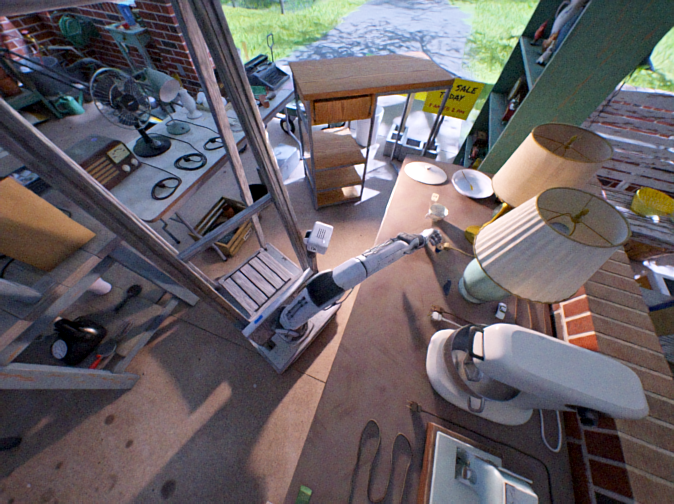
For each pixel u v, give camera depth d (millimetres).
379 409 709
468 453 612
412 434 679
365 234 1999
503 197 799
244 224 1825
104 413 1264
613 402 443
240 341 1490
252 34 5179
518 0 8324
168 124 1508
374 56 1637
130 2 2504
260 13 6236
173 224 1982
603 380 463
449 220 1141
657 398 634
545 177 679
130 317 1345
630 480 540
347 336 823
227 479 1140
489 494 457
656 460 562
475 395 593
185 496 1103
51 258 845
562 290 583
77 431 1219
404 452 656
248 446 1211
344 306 1642
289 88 1842
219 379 1371
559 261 531
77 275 868
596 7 817
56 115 2741
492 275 660
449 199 1222
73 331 1155
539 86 1033
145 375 1368
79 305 1372
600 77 947
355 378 753
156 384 1346
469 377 679
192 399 1313
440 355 767
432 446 626
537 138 774
